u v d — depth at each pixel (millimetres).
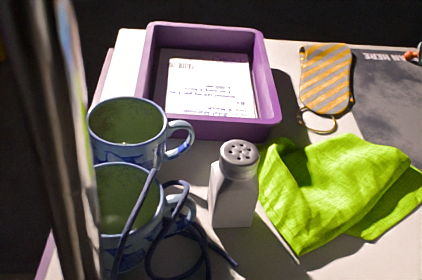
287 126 608
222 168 418
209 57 718
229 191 421
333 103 650
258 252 443
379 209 502
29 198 1616
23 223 1531
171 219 376
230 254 438
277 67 729
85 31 2620
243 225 461
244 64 710
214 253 438
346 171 525
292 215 461
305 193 500
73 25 151
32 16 138
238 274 422
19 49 146
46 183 192
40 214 1565
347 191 507
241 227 465
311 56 746
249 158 439
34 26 140
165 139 462
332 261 444
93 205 212
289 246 453
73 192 195
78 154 183
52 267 412
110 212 441
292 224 455
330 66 730
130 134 522
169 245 440
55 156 179
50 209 205
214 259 432
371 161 535
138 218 441
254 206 441
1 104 2020
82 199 202
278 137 555
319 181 519
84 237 220
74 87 163
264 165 517
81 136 180
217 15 2958
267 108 587
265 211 483
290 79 703
